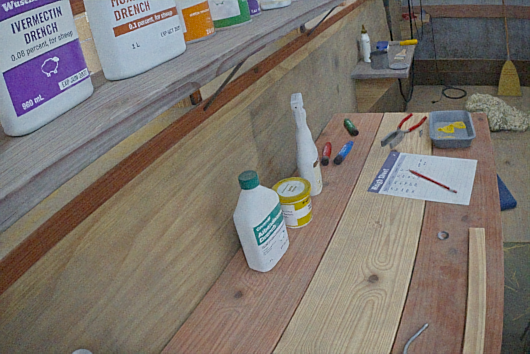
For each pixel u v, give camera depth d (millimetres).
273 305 682
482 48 3475
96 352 484
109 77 401
